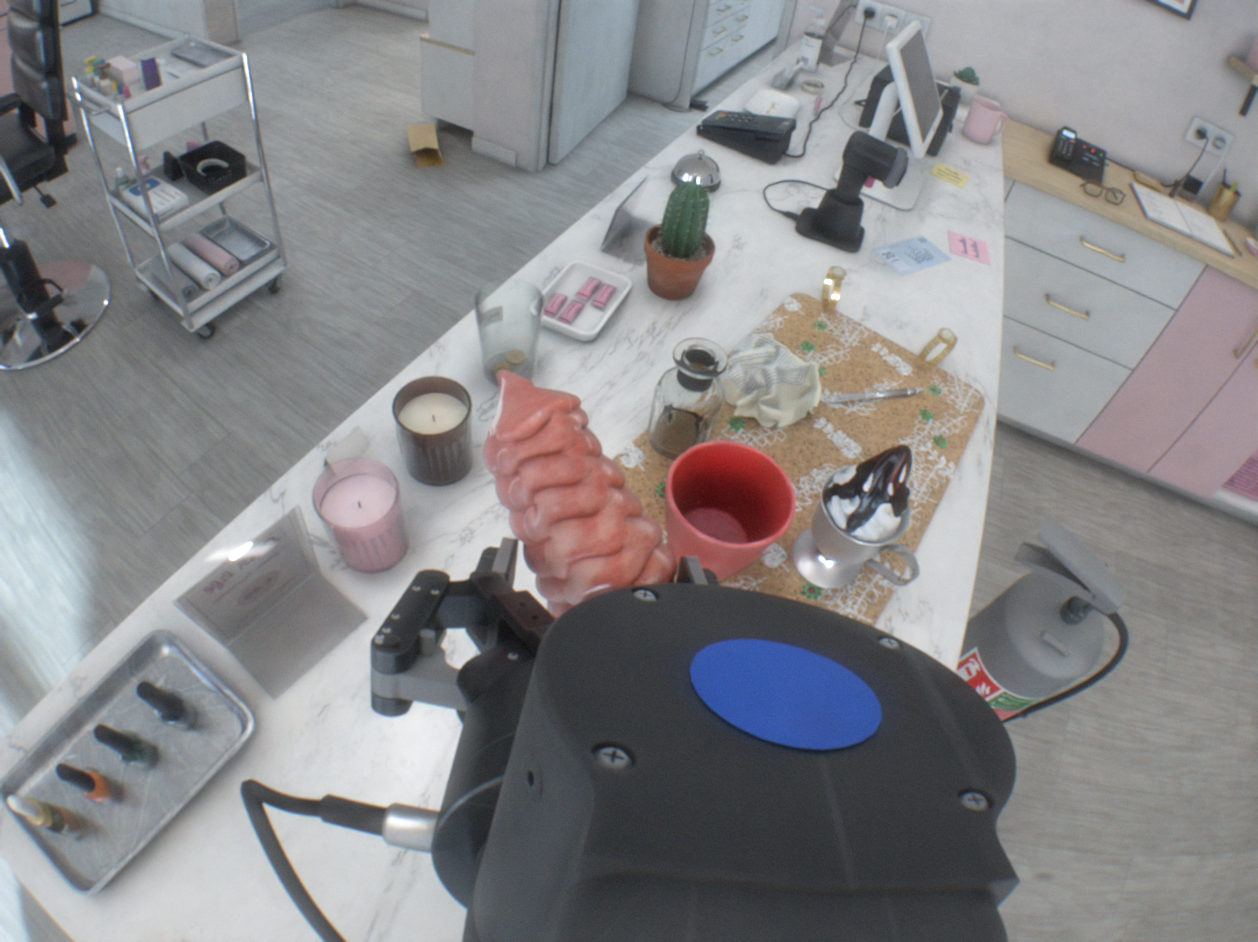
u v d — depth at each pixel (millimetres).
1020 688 765
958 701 65
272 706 389
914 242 1050
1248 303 1289
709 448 554
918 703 64
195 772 323
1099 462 1808
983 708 63
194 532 1295
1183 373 1473
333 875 290
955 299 935
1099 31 1533
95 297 1807
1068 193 1433
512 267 2280
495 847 56
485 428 653
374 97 3257
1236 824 682
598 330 766
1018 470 1769
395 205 2493
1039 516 1629
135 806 277
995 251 1066
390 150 2831
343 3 4460
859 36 1901
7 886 343
